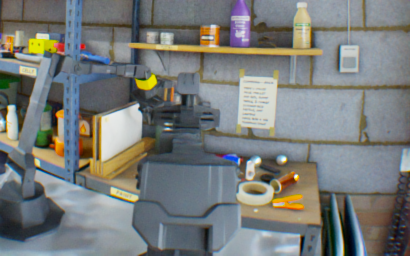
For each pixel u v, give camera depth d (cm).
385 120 91.8
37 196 59.7
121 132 104.0
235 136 116.2
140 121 117.0
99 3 151.6
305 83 107.4
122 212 68.9
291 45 111.5
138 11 139.9
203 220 22.4
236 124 116.7
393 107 91.2
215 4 126.5
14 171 60.4
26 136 64.2
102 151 92.9
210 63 124.6
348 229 74.5
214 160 29.7
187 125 57.2
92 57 132.0
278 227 64.8
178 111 65.6
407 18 92.9
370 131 93.7
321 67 105.6
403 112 89.1
